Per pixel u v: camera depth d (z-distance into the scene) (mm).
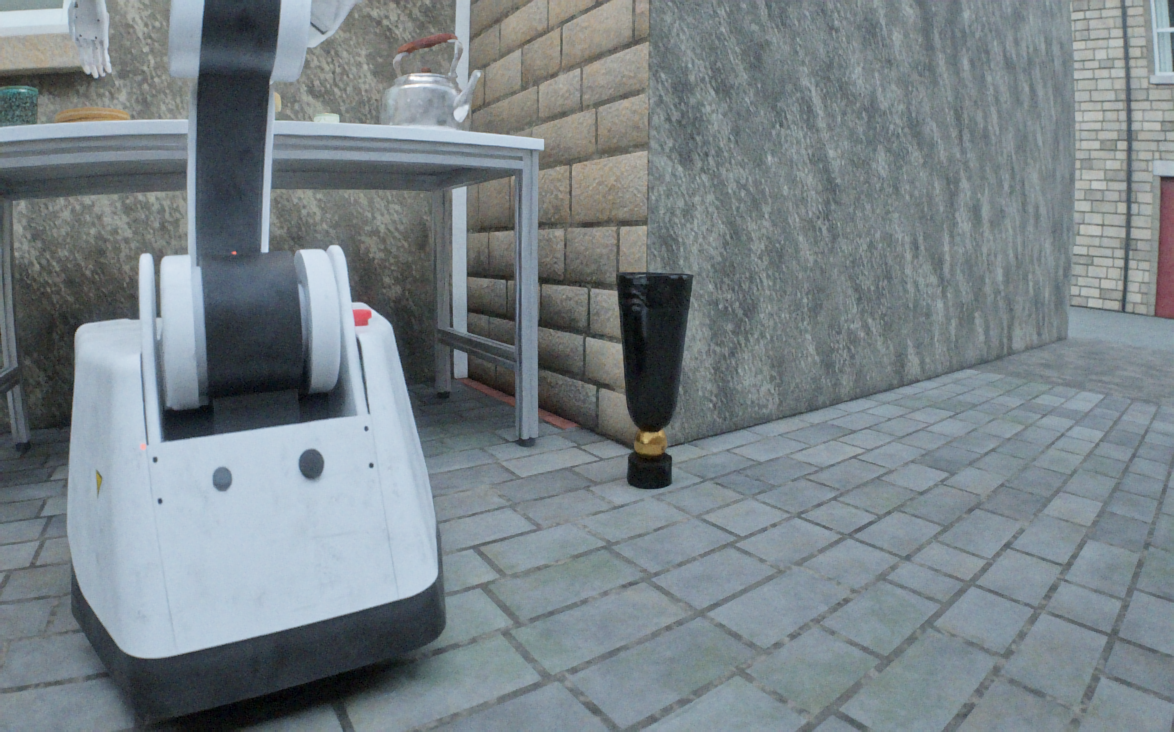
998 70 2935
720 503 1310
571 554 1082
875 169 2181
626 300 1326
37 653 627
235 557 579
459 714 673
